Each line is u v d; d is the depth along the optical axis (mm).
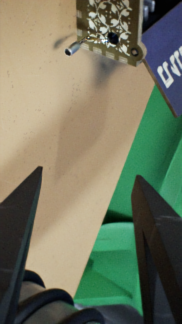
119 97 378
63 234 387
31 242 349
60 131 325
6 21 245
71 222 391
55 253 388
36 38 269
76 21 293
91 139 366
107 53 293
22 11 252
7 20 245
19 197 157
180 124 736
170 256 143
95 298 869
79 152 358
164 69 294
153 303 157
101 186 412
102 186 413
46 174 331
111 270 859
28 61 271
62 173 349
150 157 748
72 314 224
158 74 290
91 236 434
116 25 278
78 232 408
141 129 758
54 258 390
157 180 731
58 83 303
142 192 169
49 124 311
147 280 160
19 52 262
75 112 332
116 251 817
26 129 293
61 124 323
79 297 870
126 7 268
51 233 369
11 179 300
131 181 763
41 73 284
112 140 396
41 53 277
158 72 291
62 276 415
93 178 393
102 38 289
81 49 309
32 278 254
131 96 394
